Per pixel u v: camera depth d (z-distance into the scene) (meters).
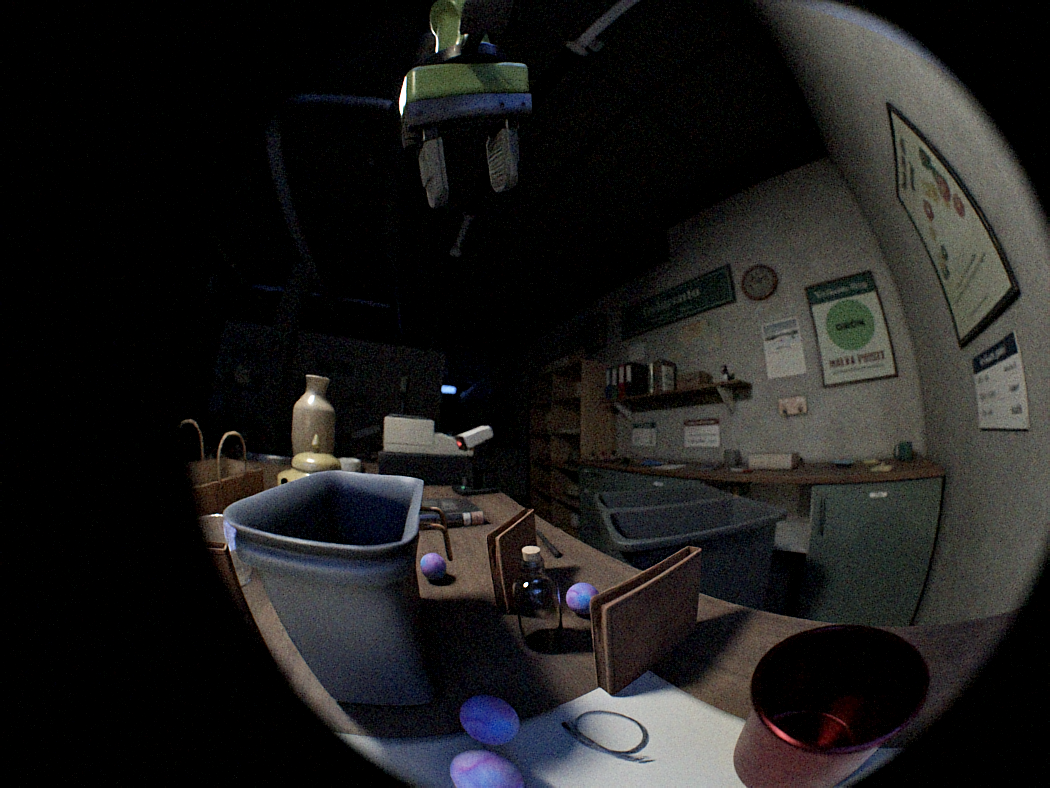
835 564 0.777
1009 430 0.164
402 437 0.676
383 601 0.067
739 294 1.773
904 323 0.941
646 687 0.115
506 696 0.090
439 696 0.067
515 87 0.100
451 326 5.317
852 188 1.054
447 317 4.840
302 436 0.257
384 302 3.022
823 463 1.220
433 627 0.140
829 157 1.158
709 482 1.413
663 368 1.950
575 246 3.171
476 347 6.902
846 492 0.824
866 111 0.328
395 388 2.720
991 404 0.243
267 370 1.145
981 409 0.294
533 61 0.817
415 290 3.598
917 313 0.757
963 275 0.285
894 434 0.961
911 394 0.905
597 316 3.044
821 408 1.306
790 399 1.442
